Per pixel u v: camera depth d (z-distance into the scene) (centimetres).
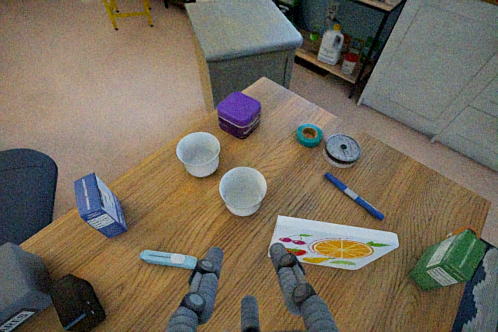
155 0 264.2
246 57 103.3
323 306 13.3
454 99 134.7
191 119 163.9
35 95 171.1
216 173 51.5
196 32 103.5
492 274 113.6
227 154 54.5
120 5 254.2
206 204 47.3
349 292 39.4
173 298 37.9
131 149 147.4
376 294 39.4
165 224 44.7
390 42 138.1
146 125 159.1
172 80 186.8
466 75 125.3
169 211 46.2
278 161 53.9
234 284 39.4
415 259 42.9
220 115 54.7
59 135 151.4
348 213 47.4
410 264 42.3
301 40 105.0
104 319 35.3
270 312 37.4
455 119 140.6
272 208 47.4
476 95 127.1
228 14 114.0
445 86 134.4
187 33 227.4
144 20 238.2
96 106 167.3
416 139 161.7
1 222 71.9
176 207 46.7
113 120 160.5
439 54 127.3
